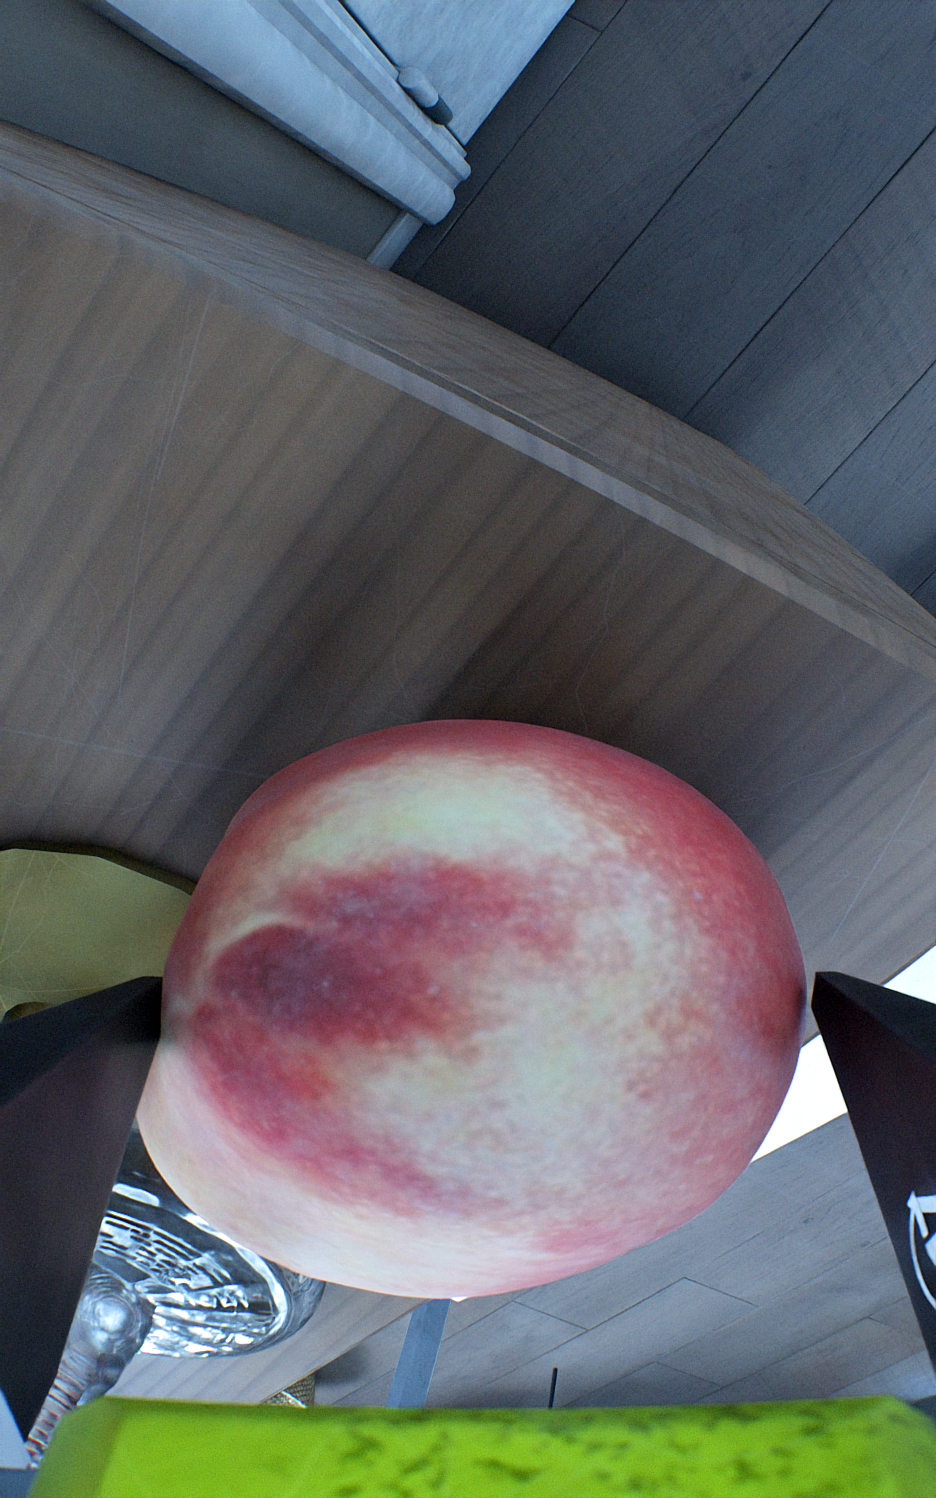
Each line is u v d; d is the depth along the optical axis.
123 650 0.174
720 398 0.867
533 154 0.799
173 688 0.176
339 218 0.691
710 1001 0.110
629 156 0.789
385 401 0.150
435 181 0.747
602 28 0.746
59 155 0.272
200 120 0.445
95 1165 0.101
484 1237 0.109
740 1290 1.358
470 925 0.106
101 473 0.161
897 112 0.741
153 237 0.162
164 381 0.153
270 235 0.388
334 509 0.158
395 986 0.103
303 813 0.120
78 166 0.261
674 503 0.163
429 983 0.103
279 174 0.559
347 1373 1.602
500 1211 0.106
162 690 0.176
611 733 0.167
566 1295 1.414
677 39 0.741
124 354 0.152
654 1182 0.109
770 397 0.860
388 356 0.155
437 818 0.114
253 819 0.127
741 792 0.168
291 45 0.435
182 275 0.146
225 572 0.165
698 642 0.158
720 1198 1.277
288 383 0.150
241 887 0.116
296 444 0.154
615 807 0.120
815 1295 1.343
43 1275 0.086
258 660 0.171
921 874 0.169
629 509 0.151
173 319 0.148
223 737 0.178
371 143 0.586
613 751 0.137
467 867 0.109
